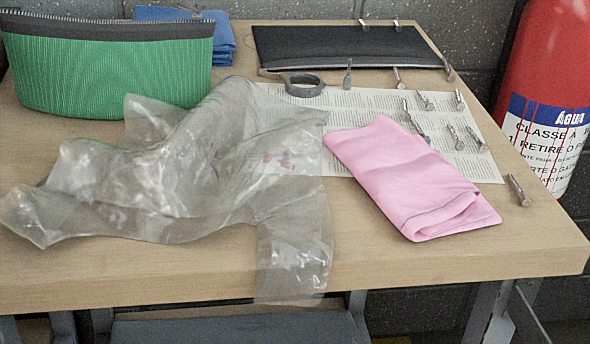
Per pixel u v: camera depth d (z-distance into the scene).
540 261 0.601
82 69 0.704
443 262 0.581
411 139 0.697
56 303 0.537
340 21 1.040
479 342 0.738
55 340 1.308
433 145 0.734
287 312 1.380
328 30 1.000
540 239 0.605
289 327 1.335
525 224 0.623
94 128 0.720
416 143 0.691
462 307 1.581
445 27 1.101
